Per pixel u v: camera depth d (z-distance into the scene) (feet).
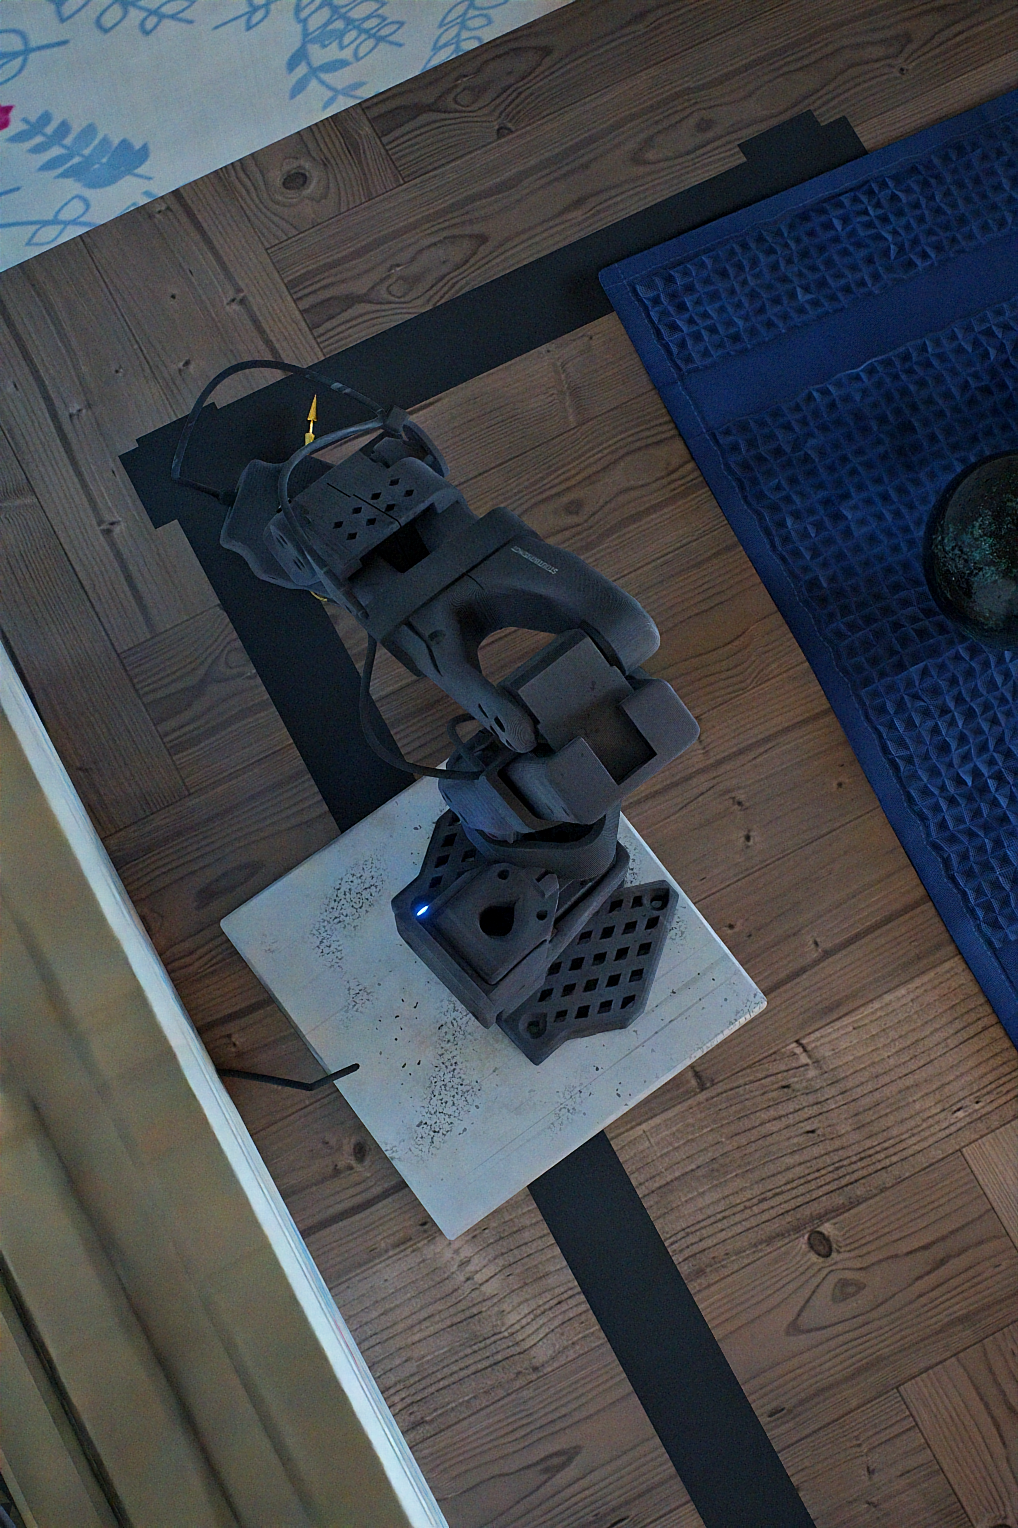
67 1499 0.638
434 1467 3.387
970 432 3.750
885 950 3.563
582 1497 3.377
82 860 0.681
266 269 3.828
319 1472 0.640
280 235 3.842
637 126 3.887
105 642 3.679
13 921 0.690
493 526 2.965
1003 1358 3.422
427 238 3.840
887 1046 3.529
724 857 3.597
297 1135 3.499
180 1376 0.660
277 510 3.256
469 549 2.953
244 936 3.535
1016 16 3.935
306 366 3.788
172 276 3.825
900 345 3.785
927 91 3.902
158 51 3.517
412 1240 3.463
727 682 3.663
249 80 3.695
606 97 3.900
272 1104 3.510
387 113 3.894
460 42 3.888
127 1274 0.667
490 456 3.751
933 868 3.584
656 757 2.789
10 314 3.810
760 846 3.601
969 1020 3.538
